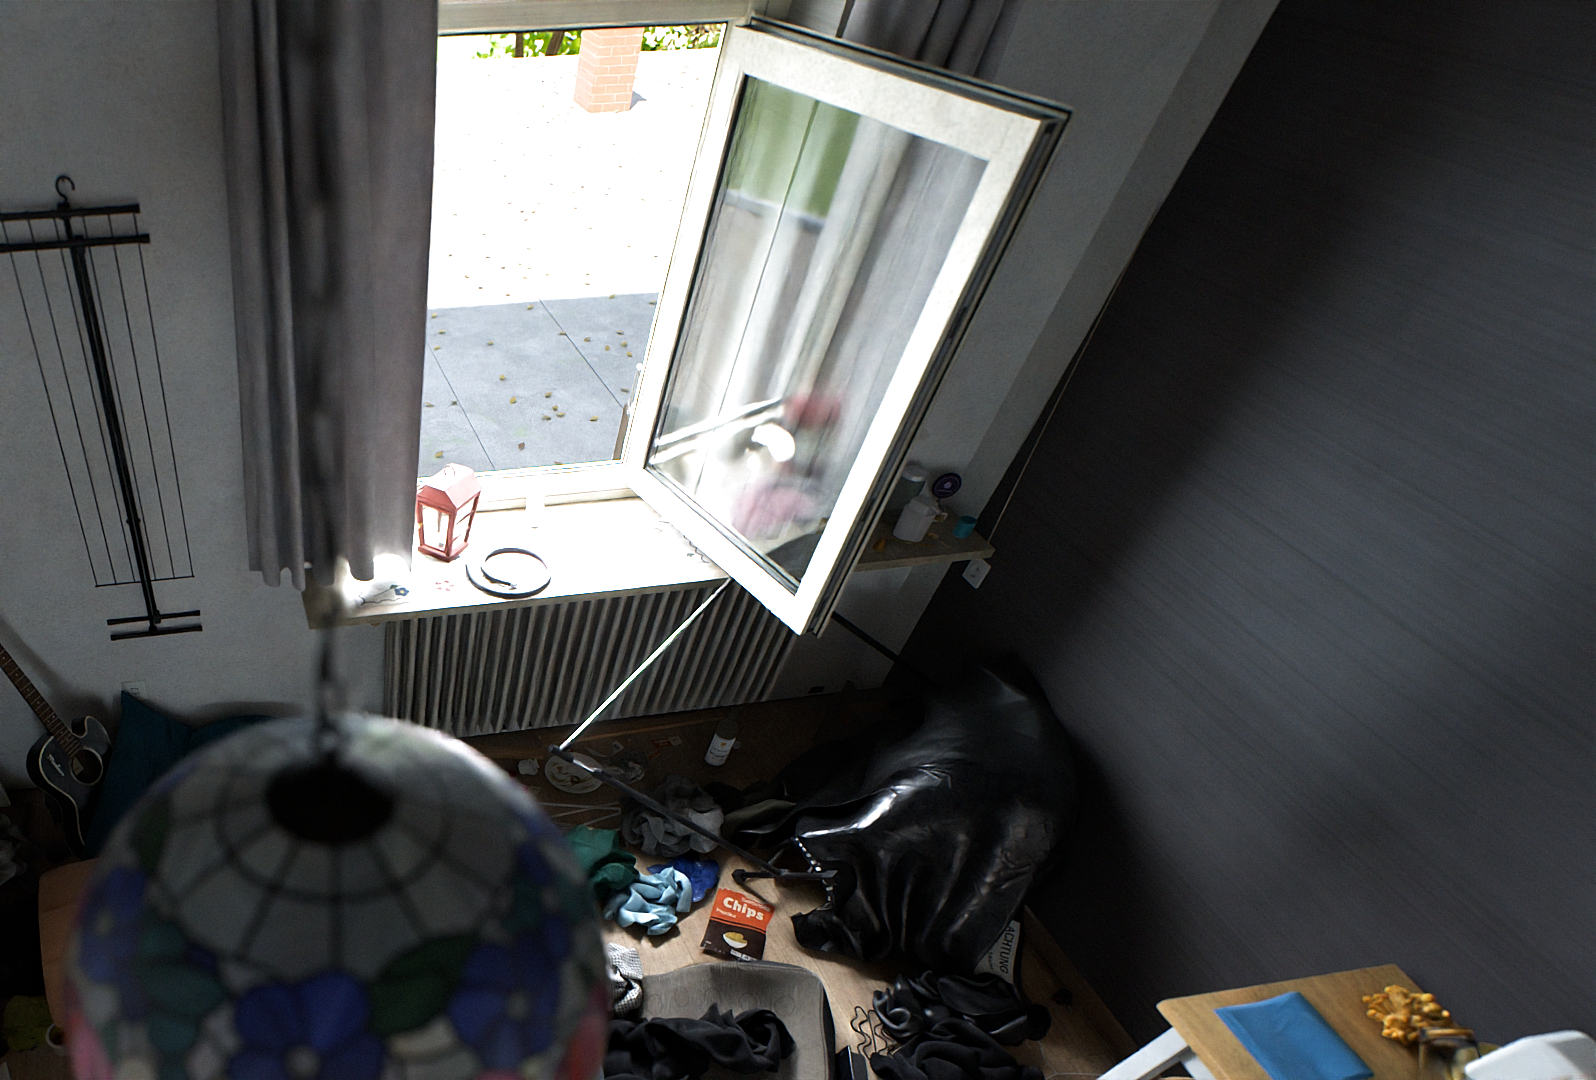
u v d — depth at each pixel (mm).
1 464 2462
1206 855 2369
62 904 2598
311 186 368
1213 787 2330
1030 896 2929
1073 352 2542
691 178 2435
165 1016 632
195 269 2177
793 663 3520
